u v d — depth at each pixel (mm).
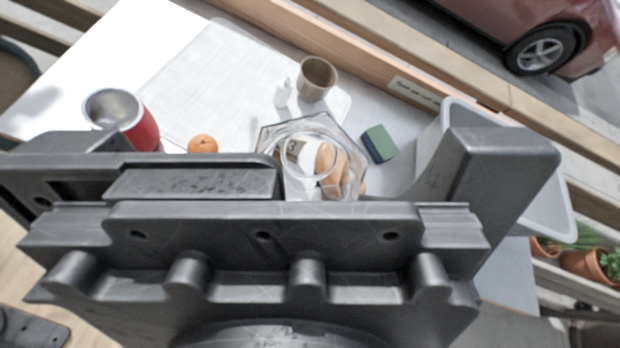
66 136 58
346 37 676
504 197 59
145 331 53
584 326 1794
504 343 1598
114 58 536
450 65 791
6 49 916
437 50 797
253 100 608
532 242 1048
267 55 674
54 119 458
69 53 509
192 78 575
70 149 54
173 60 576
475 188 57
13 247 369
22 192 52
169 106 533
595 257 1178
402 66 711
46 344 338
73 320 362
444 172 61
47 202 55
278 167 51
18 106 447
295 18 653
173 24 616
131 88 525
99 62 523
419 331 50
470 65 831
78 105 480
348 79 750
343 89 729
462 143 53
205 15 659
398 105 782
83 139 57
